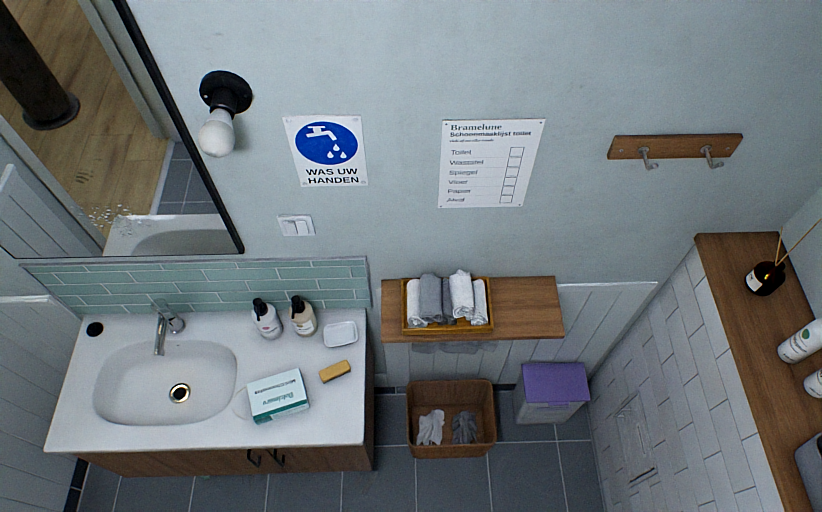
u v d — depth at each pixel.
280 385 1.589
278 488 2.294
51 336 1.889
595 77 1.020
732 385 1.344
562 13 0.907
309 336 1.708
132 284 1.598
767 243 1.446
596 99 1.065
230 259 1.507
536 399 2.126
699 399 1.499
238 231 1.403
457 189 1.274
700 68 1.010
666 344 1.686
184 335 1.716
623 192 1.312
